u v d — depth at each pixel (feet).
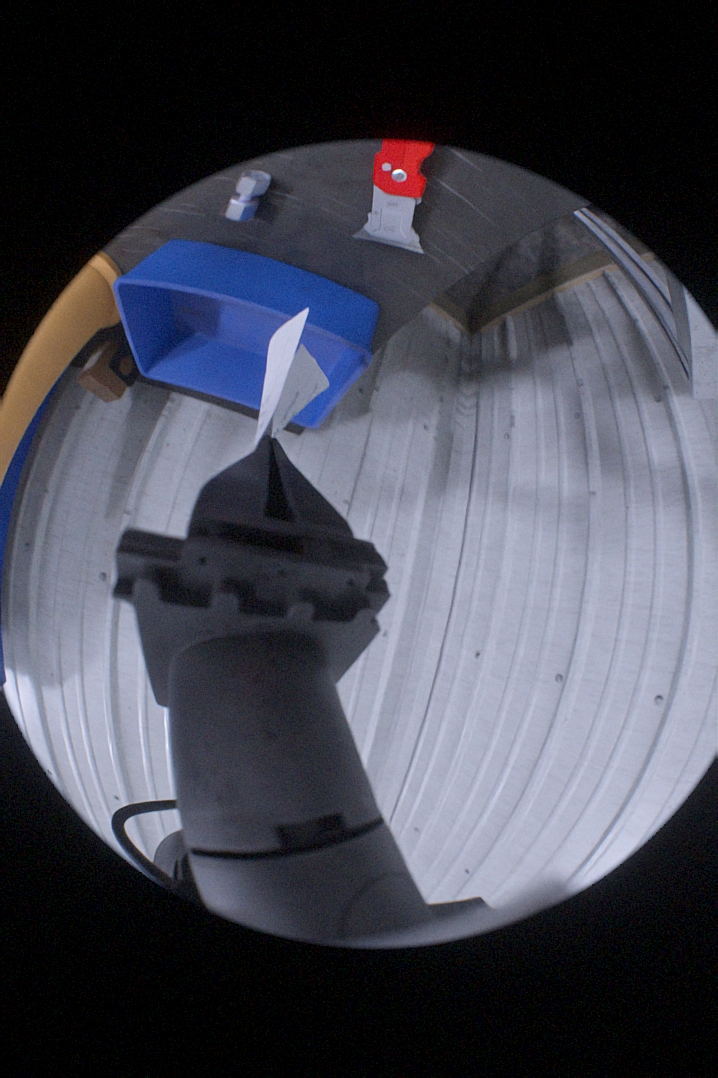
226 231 0.404
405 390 2.534
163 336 0.761
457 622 2.423
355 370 0.757
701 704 0.606
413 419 2.557
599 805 0.836
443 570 2.637
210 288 0.455
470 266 0.506
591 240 1.177
